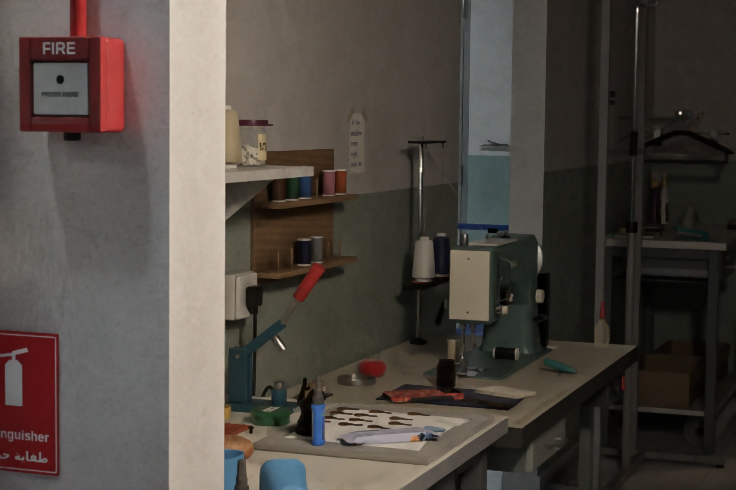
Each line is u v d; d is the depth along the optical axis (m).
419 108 4.095
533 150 5.388
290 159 3.280
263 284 3.176
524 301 3.785
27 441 1.538
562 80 5.588
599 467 5.486
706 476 5.876
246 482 1.925
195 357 1.531
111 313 1.497
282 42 3.241
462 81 7.638
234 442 2.421
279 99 3.238
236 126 2.743
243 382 2.836
